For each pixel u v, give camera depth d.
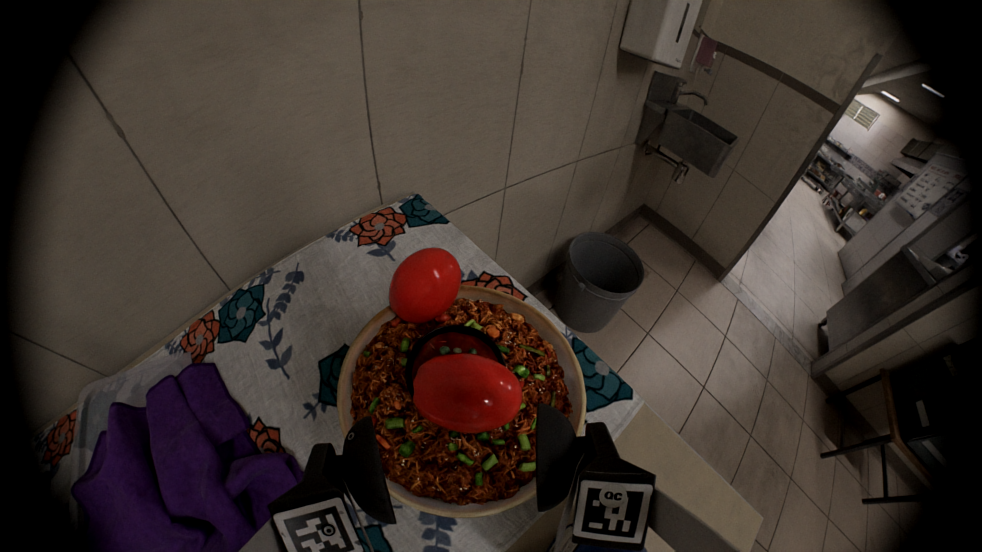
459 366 0.173
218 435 0.178
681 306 1.346
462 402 0.160
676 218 1.578
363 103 0.319
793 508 0.641
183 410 0.171
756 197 1.081
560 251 1.197
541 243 1.017
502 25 0.349
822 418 0.905
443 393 0.163
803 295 1.555
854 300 1.018
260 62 0.187
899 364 0.589
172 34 0.105
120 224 0.154
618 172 1.086
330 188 0.375
